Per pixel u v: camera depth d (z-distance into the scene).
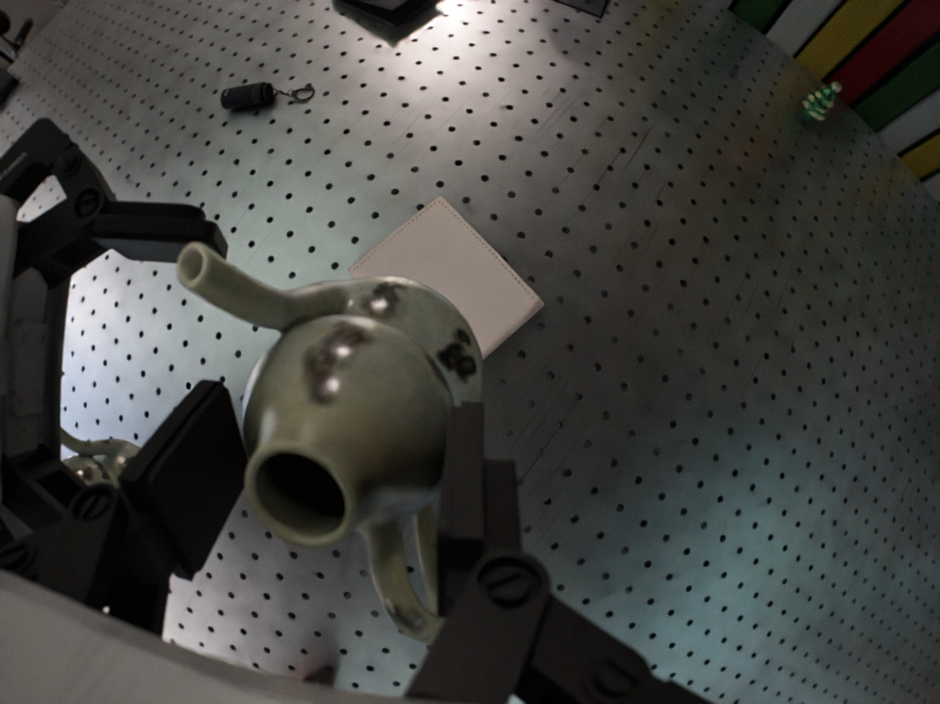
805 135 0.357
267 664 0.284
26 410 0.088
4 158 0.080
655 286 0.329
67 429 0.302
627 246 0.332
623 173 0.340
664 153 0.344
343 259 0.325
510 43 0.358
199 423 0.084
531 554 0.303
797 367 0.324
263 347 0.316
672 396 0.319
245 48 0.353
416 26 0.357
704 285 0.330
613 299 0.326
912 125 0.392
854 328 0.331
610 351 0.322
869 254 0.342
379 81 0.346
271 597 0.293
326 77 0.347
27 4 1.031
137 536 0.061
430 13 0.359
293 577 0.296
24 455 0.090
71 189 0.090
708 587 0.301
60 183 0.088
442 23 0.358
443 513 0.068
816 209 0.345
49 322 0.104
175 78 0.348
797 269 0.340
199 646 0.283
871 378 0.326
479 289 0.310
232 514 0.300
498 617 0.053
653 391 0.319
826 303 0.333
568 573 0.302
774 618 0.296
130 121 0.341
